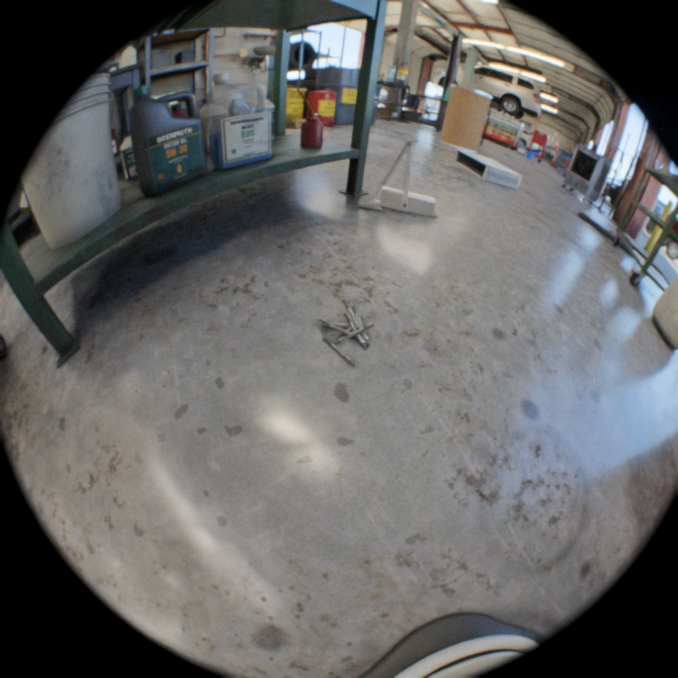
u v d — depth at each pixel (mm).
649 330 738
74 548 159
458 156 1867
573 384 495
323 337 511
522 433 413
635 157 1859
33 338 393
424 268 706
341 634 192
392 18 4447
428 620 207
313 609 217
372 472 362
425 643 170
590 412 444
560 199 2114
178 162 484
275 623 194
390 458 378
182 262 638
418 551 283
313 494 332
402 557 278
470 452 389
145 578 187
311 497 329
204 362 450
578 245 1165
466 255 791
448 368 498
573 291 779
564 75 3939
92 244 363
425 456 383
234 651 145
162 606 165
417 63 8504
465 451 390
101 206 392
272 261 661
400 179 1248
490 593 226
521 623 174
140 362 426
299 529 296
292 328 525
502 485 349
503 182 1661
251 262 653
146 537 234
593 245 1283
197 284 584
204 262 642
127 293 544
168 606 169
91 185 336
